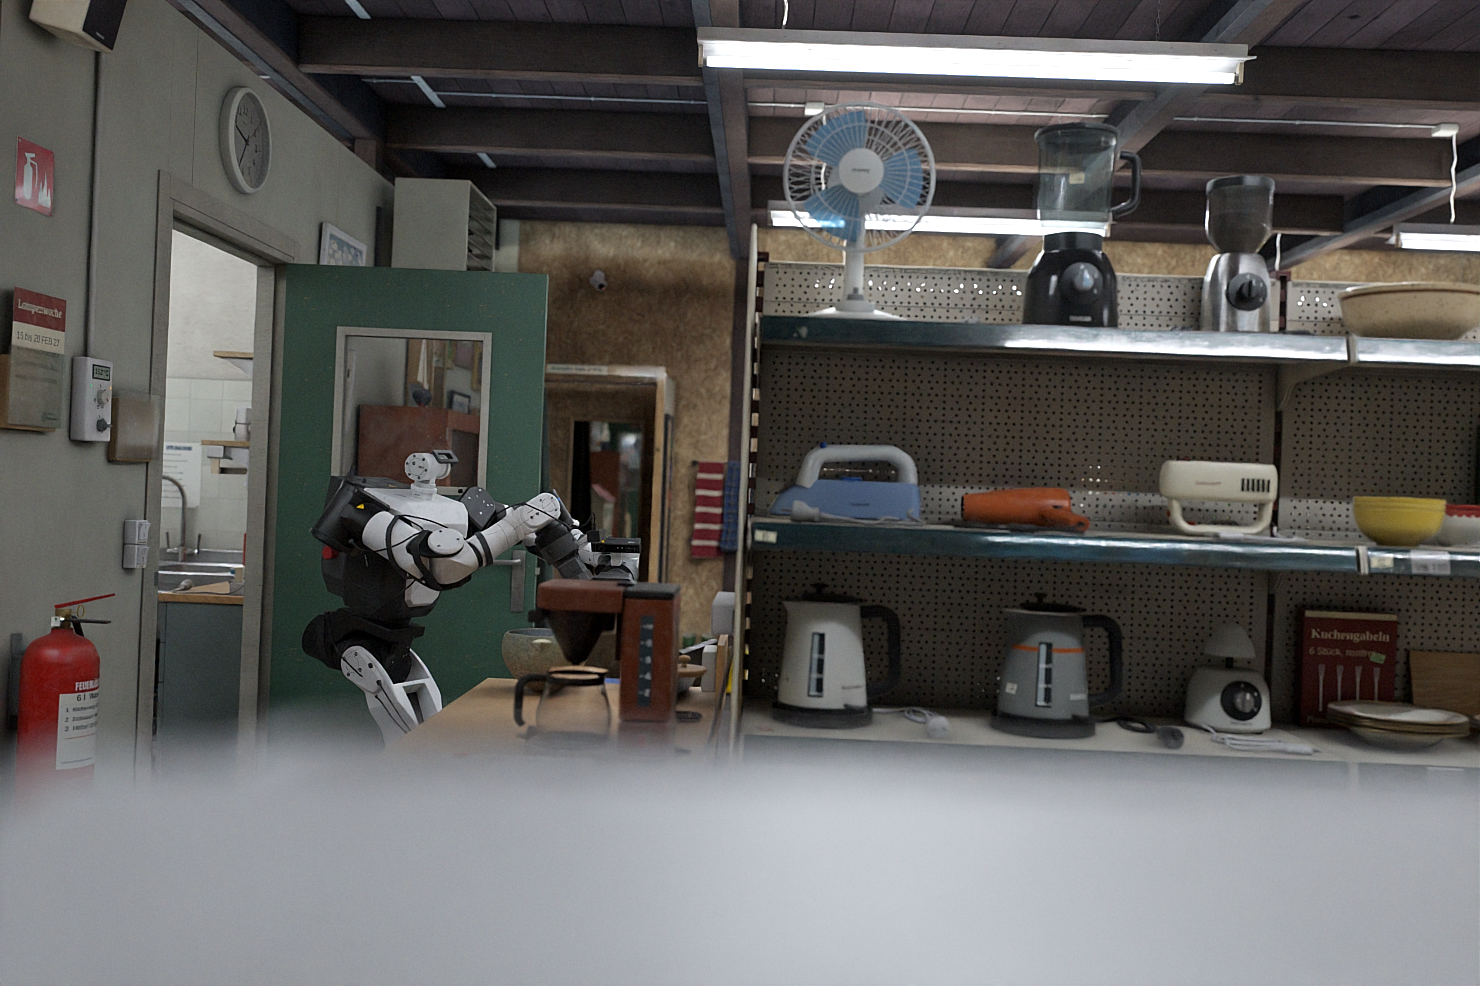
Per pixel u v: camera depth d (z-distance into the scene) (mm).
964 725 2333
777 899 161
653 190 7307
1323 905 168
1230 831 205
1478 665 2489
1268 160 6077
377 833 184
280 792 205
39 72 2970
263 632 4539
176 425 6022
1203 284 2438
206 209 3851
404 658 3266
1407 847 199
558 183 7320
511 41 4996
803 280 2535
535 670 2941
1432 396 2506
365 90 5856
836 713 2258
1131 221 7244
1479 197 7127
